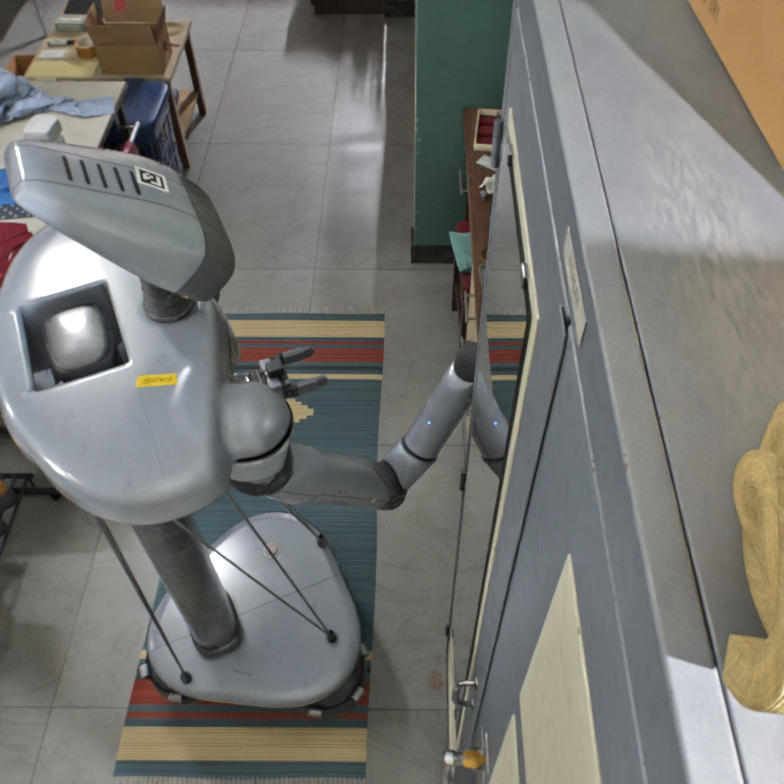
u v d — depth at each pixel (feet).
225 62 14.378
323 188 12.089
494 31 8.455
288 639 6.772
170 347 3.882
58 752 7.051
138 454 3.498
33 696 7.355
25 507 8.607
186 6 15.699
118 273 4.209
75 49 11.662
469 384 4.684
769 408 1.307
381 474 5.007
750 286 1.487
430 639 7.698
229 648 6.642
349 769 6.959
